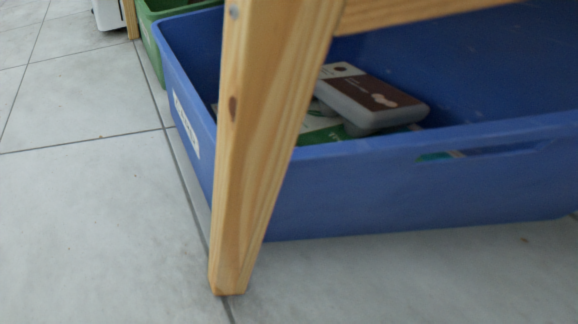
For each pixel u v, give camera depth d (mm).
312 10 106
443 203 285
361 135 423
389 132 426
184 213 424
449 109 401
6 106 820
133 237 415
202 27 504
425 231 332
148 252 393
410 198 278
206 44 523
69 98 767
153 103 656
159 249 392
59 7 1536
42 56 1049
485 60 353
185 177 474
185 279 355
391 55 471
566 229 302
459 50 378
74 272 397
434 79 413
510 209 293
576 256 284
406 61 448
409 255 318
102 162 549
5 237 470
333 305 301
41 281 398
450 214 302
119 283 371
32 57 1066
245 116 143
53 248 433
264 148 158
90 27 1165
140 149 551
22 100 824
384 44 479
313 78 126
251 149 159
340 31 111
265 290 326
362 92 427
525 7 312
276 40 115
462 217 307
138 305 346
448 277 295
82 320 348
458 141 199
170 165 502
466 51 371
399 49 456
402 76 458
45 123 702
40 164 589
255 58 120
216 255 265
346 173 248
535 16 306
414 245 324
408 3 104
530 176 249
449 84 396
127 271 380
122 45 949
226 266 273
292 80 127
